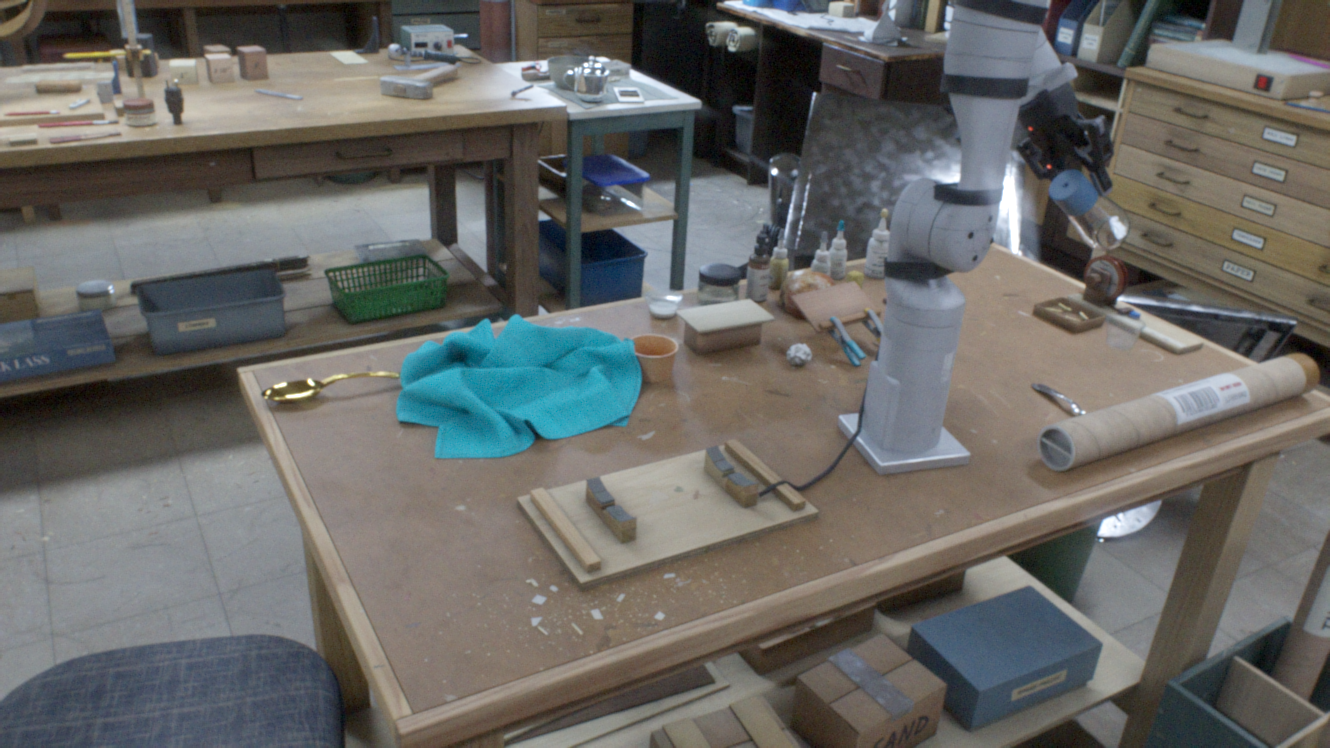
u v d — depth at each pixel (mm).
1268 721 1569
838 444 1398
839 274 1897
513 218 2875
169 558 2327
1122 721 2037
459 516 1216
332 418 1393
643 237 4231
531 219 2894
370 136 2588
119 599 2202
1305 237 2901
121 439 2739
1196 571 1715
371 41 3195
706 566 1157
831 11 4601
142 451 2695
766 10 4640
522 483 1281
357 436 1357
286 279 3140
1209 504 1672
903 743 1677
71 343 2565
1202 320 2407
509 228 2915
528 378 1468
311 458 1307
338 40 4893
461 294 3106
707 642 1077
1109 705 2073
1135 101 3275
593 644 1040
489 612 1074
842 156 2591
